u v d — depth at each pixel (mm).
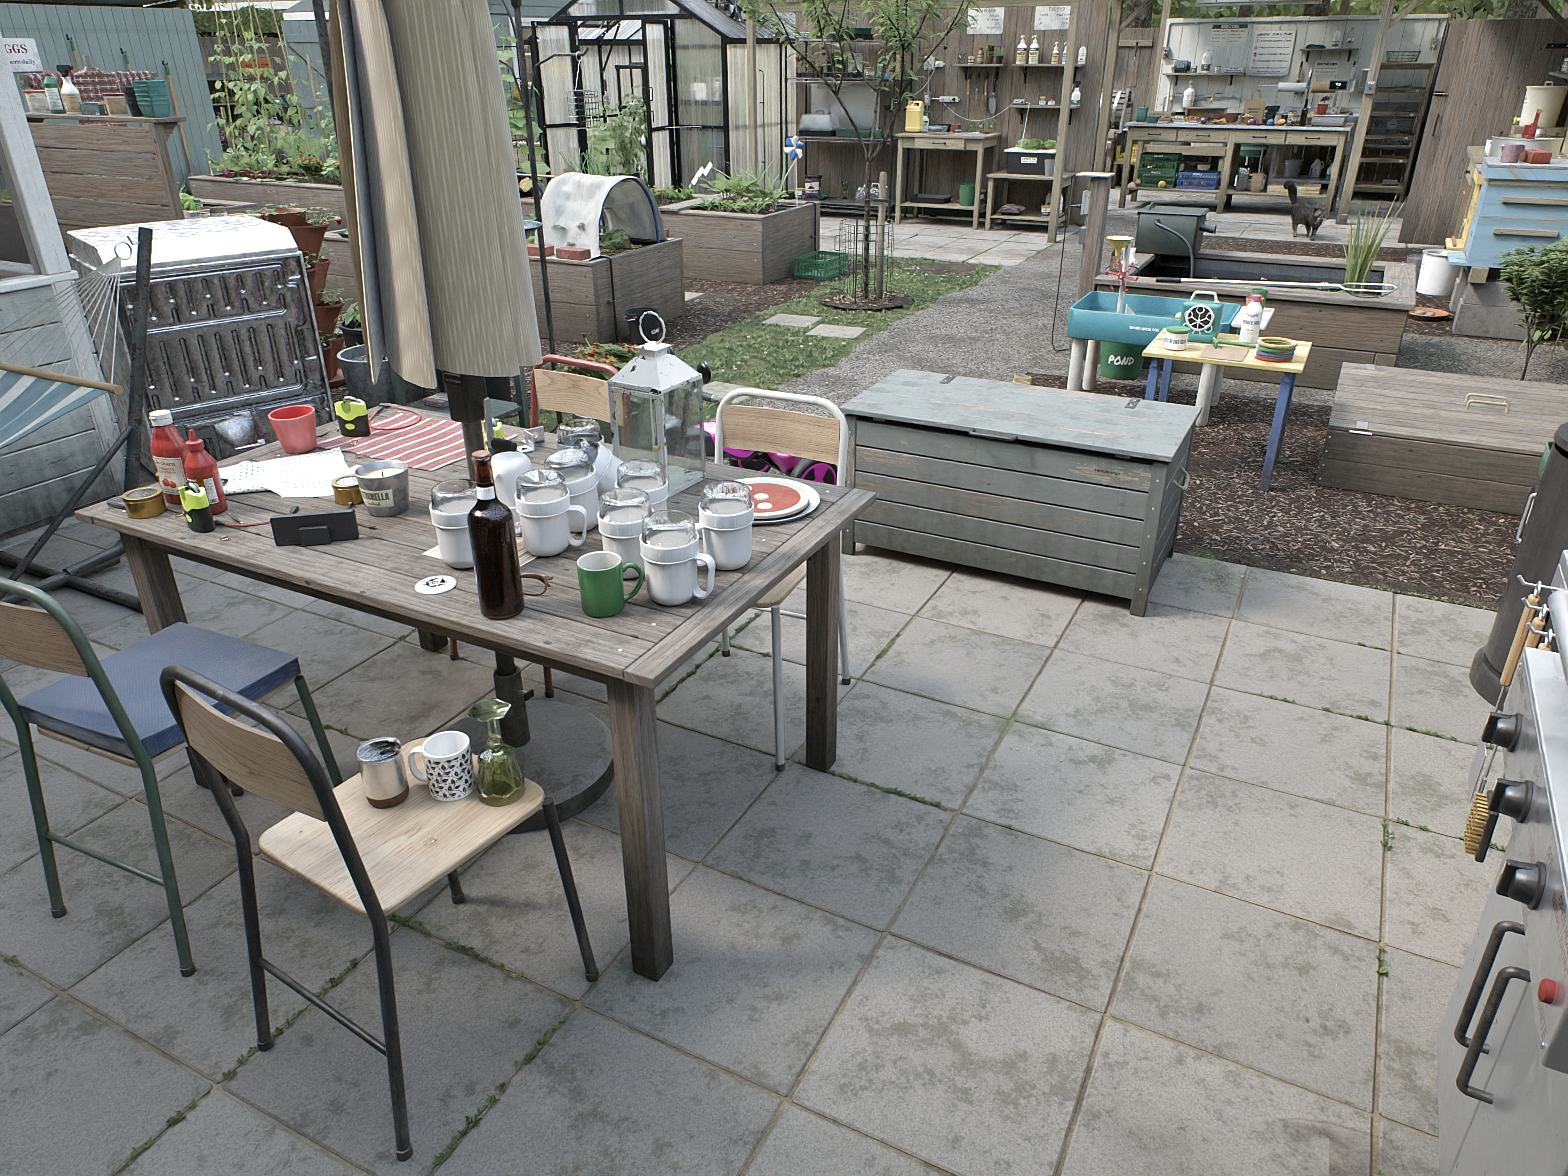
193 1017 2035
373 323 2087
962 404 3648
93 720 2042
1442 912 2262
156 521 2296
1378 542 3940
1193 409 3573
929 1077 1905
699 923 2244
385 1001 1662
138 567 2393
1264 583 3642
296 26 13935
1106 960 2147
